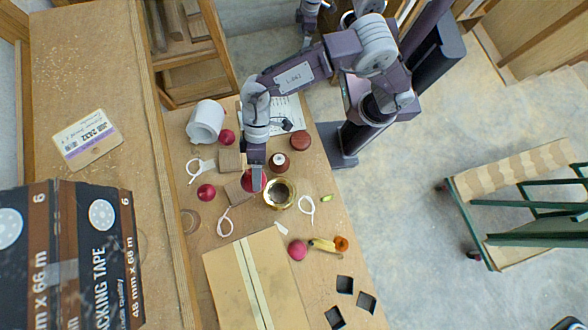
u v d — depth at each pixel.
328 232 0.947
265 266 0.717
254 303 0.688
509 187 2.002
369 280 0.908
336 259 0.922
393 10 1.447
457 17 2.101
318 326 0.856
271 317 0.681
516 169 1.769
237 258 0.718
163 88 1.422
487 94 2.245
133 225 0.403
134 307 0.356
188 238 0.910
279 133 1.045
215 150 1.011
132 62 0.499
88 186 0.328
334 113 2.092
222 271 0.706
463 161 2.042
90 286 0.290
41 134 0.446
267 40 2.261
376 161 1.994
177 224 0.411
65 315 0.251
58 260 0.260
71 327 0.254
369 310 0.873
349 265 0.918
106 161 0.439
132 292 0.360
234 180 0.966
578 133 2.188
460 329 1.686
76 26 0.514
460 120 2.150
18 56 0.506
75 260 0.279
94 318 0.285
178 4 1.148
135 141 0.453
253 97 0.442
